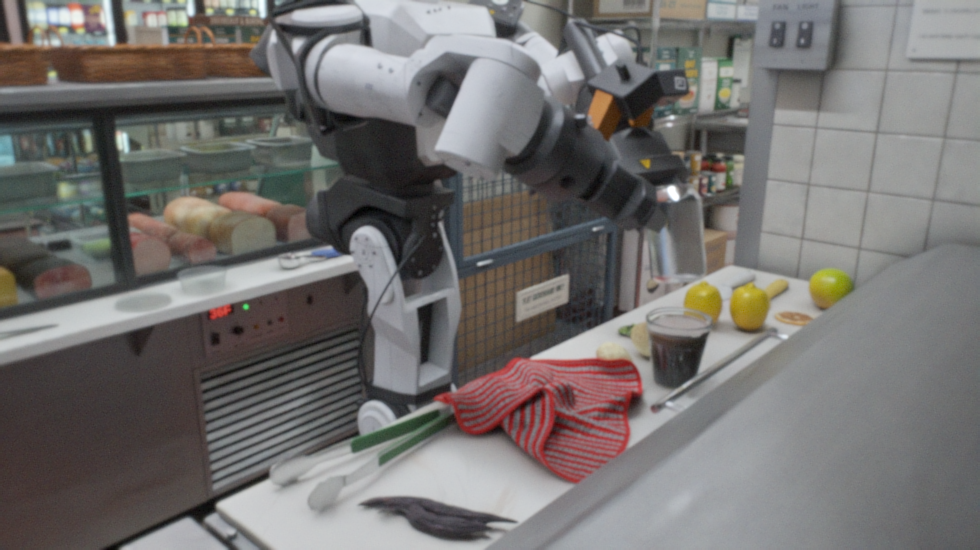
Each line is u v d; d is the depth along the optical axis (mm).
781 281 1432
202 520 2227
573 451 860
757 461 630
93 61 1760
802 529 543
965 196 1305
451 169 1356
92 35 6132
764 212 1548
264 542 712
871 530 542
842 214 1447
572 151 743
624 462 698
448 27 1212
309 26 834
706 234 3923
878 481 602
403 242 1362
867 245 1429
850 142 1410
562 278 2942
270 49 896
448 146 699
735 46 4434
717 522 550
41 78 1731
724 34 4391
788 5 1383
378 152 1257
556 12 3239
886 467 622
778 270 1555
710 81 3475
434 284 1493
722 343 1180
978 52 1243
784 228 1528
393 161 1259
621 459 719
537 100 721
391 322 1377
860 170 1409
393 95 759
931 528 545
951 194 1318
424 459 851
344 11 848
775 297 1392
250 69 2063
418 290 2348
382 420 1430
